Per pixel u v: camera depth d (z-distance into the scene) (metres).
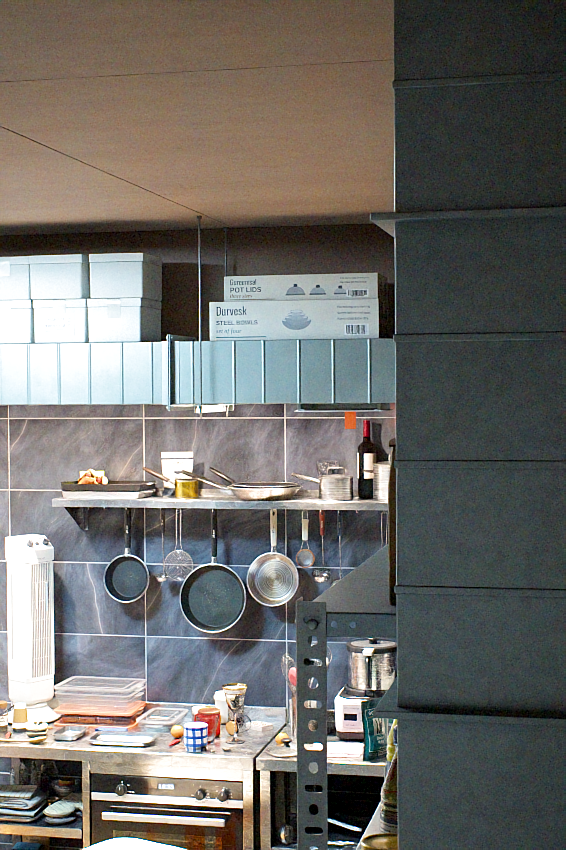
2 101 2.960
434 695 1.362
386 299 5.062
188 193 4.372
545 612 1.337
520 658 1.343
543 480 1.334
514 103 1.331
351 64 2.644
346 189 4.309
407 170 1.355
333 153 3.646
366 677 5.486
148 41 2.455
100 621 6.056
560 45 1.321
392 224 1.377
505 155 1.334
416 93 1.351
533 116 1.328
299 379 4.911
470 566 1.351
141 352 5.035
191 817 5.376
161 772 5.402
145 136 3.381
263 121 3.202
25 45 2.478
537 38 1.325
